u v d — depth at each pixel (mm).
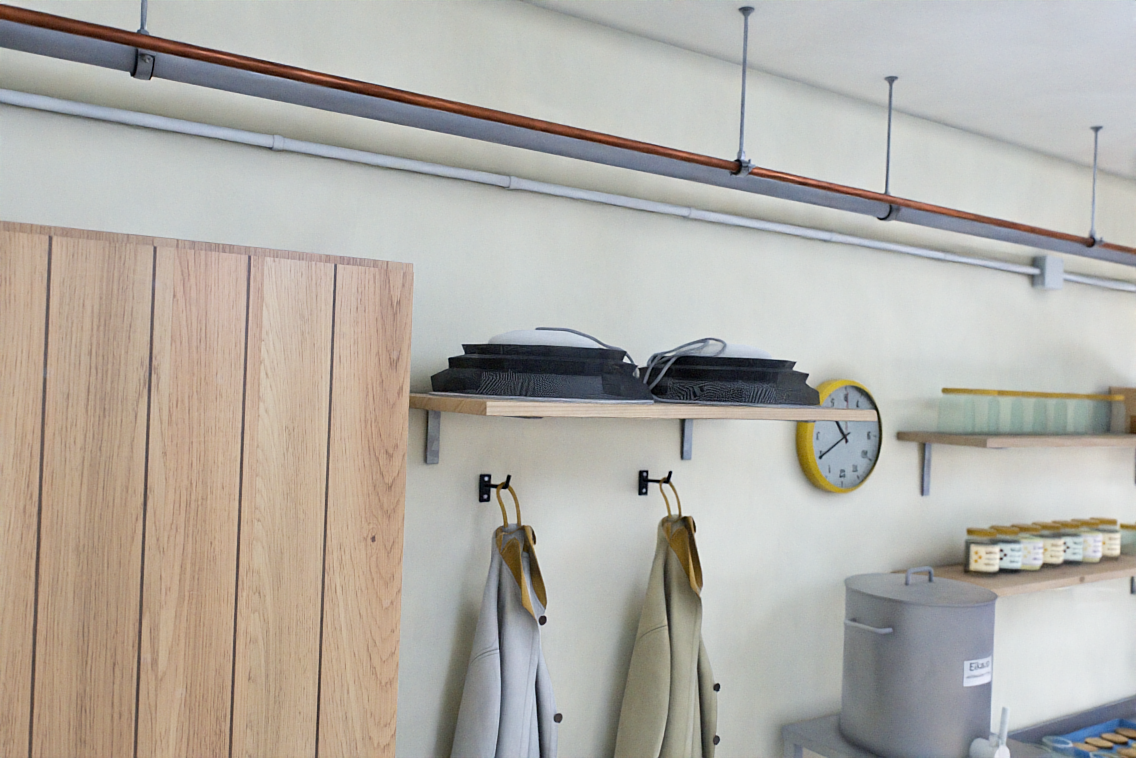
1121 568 2532
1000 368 2607
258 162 1499
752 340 2093
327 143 1560
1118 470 2963
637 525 1928
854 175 2265
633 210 1907
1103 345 2900
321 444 1289
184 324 1195
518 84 1755
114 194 1387
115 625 1161
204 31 1451
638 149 1613
